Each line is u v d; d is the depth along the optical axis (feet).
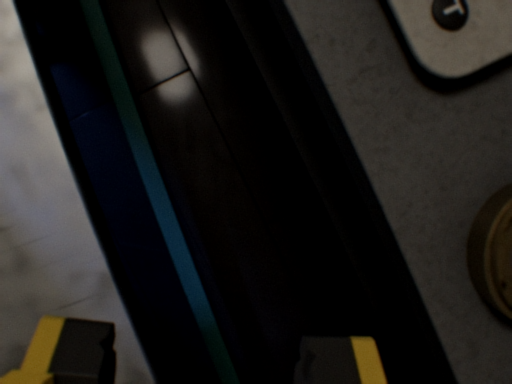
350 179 2.738
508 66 0.881
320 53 0.863
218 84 3.643
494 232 0.833
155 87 3.623
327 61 0.864
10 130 1.293
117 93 3.172
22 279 1.319
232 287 3.742
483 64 0.819
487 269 0.837
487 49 0.817
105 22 3.141
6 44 1.278
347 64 0.866
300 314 3.781
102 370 0.333
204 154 3.671
